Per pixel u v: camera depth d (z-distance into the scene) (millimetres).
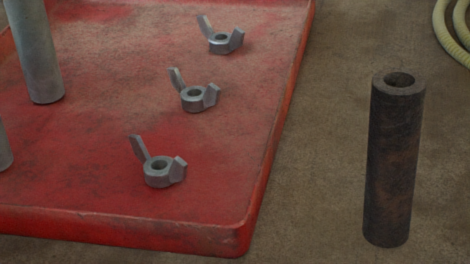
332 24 507
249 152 385
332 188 360
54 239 341
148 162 365
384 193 304
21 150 398
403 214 312
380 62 460
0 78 466
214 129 405
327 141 393
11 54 487
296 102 427
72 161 387
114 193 363
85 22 527
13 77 466
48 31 414
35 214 329
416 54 466
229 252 318
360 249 324
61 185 371
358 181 363
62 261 328
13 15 399
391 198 305
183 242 320
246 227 314
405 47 474
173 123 412
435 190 354
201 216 345
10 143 405
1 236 344
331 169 373
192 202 354
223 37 478
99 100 437
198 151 389
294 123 409
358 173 369
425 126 399
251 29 504
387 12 518
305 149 388
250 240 325
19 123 421
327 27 504
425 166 370
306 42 488
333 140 393
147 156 366
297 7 523
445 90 429
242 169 374
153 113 422
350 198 353
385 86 279
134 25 519
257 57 470
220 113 418
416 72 286
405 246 324
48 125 418
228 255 319
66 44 500
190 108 415
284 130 404
